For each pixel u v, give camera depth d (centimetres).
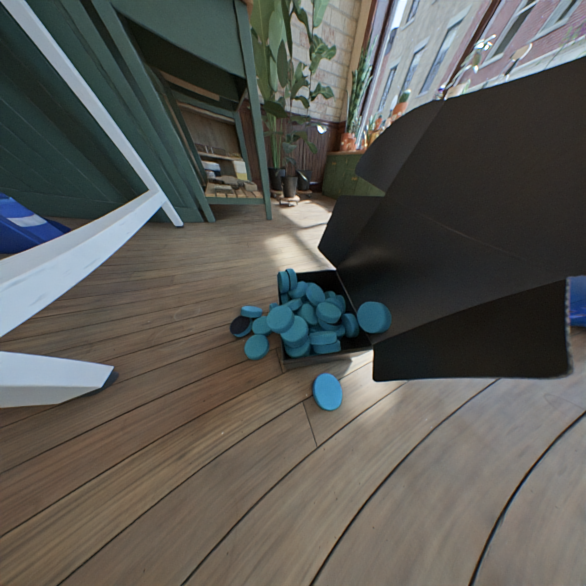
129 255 76.3
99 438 30.5
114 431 30.9
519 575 25.4
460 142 21.9
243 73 88.3
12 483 28.4
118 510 25.7
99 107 74.2
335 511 25.4
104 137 86.2
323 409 33.6
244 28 81.9
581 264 14.6
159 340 43.8
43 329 45.9
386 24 193.5
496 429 35.0
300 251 94.6
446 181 22.5
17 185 90.4
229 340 44.8
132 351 41.4
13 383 26.5
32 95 78.3
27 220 68.5
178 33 78.4
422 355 19.1
